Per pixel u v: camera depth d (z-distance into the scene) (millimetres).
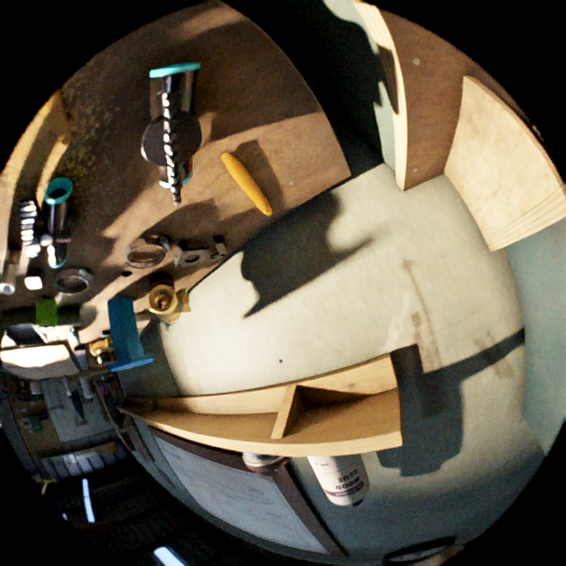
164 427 357
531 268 72
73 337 242
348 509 239
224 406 356
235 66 53
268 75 67
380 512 200
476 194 114
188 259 280
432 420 186
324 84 149
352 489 159
